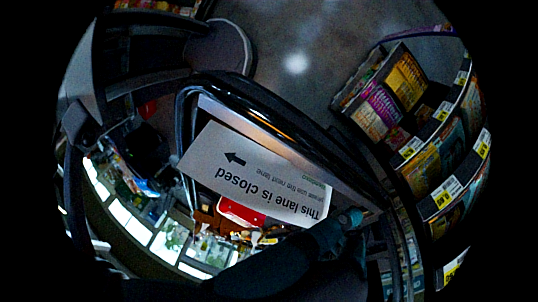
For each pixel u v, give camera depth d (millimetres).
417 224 171
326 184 212
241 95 132
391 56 292
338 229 52
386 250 280
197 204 482
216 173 155
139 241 2188
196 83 123
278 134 148
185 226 4015
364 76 574
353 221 59
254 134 162
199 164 151
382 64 347
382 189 432
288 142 153
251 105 134
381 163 477
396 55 285
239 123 156
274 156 197
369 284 173
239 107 135
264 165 185
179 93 135
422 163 155
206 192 353
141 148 1198
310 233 50
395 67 325
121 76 209
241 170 170
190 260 3023
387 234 196
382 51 416
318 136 207
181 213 4291
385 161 466
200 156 156
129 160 952
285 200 174
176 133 189
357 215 63
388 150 409
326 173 179
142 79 320
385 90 403
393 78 363
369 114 504
